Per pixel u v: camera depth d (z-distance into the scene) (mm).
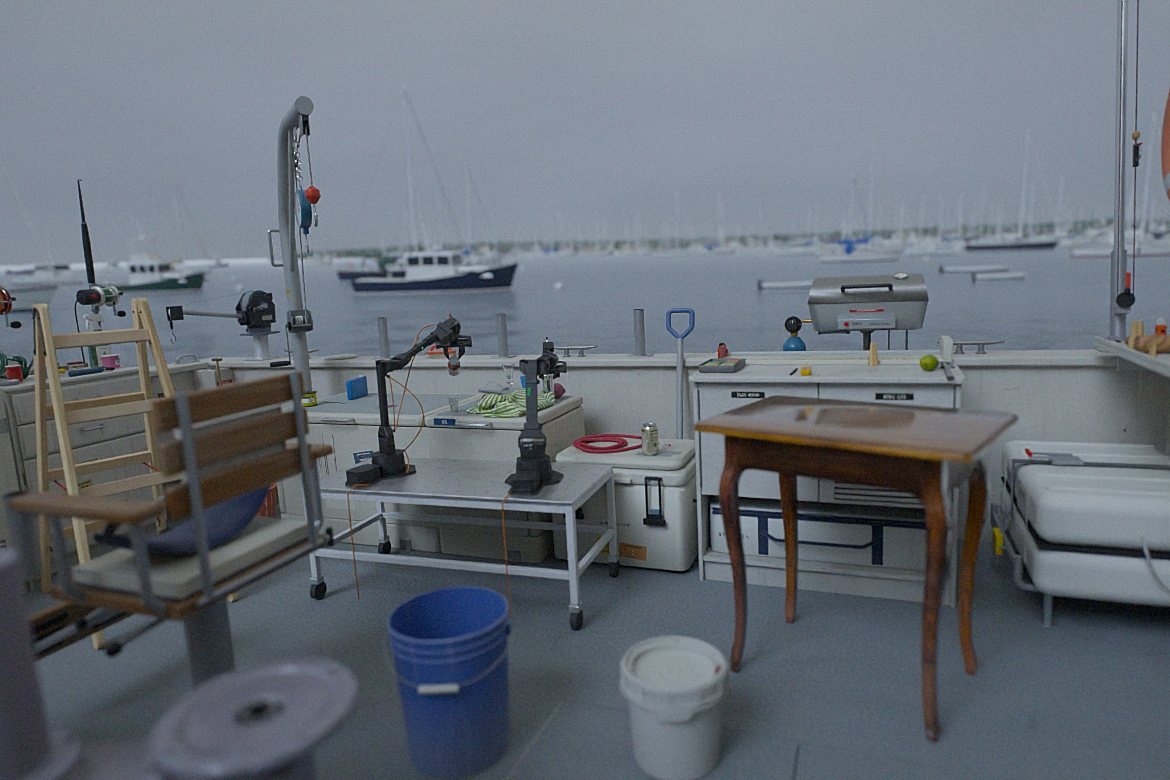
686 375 3411
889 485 1787
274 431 1887
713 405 2692
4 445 2956
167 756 1056
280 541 1940
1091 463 2480
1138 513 2118
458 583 2917
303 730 1101
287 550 1958
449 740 1756
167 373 2859
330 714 1138
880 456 1791
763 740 1859
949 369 2422
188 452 1630
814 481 2602
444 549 3230
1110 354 2803
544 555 3097
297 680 1253
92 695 2238
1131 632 2280
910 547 2564
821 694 2042
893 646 2272
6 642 1087
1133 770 1683
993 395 2956
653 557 2899
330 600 2823
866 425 1927
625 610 2609
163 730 1119
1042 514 2221
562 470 2805
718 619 2506
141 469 3597
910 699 1997
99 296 3804
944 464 1712
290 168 3534
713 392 2684
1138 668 2085
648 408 3506
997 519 2777
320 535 2062
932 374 2438
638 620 2529
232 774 1028
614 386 3552
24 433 3103
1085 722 1862
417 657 1720
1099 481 2305
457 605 1995
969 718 1902
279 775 1128
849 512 2654
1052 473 2392
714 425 2029
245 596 2902
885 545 2594
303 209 3338
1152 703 1924
